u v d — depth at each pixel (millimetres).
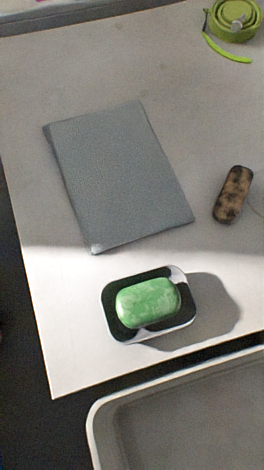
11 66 691
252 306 538
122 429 771
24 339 1361
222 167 624
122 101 670
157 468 749
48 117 653
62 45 714
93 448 485
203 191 606
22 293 1423
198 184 611
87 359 505
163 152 628
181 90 683
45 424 1263
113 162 612
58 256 558
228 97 679
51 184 604
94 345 512
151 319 491
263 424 782
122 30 732
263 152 637
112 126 637
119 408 781
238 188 570
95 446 486
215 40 728
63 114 656
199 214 591
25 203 590
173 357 509
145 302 496
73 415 1274
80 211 575
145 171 606
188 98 676
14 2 749
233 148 639
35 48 709
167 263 559
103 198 586
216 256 565
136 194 591
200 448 763
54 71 691
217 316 531
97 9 785
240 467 754
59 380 495
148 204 584
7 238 1505
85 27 732
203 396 797
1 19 746
